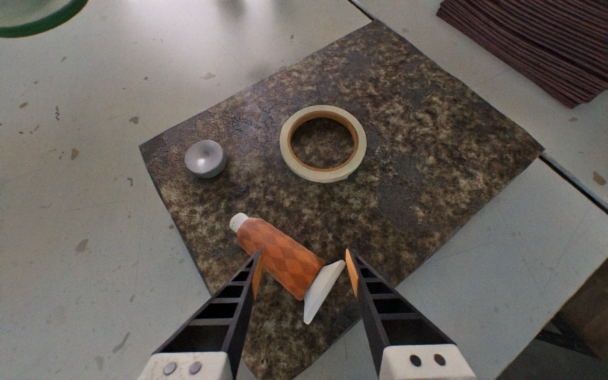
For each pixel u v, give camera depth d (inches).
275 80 11.29
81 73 13.93
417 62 11.71
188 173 9.38
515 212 10.48
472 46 14.65
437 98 10.81
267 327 7.29
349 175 9.31
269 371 6.86
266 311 7.46
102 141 12.06
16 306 9.12
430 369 3.33
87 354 8.50
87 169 11.44
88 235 10.18
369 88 11.06
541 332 22.55
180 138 10.03
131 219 10.45
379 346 3.90
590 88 11.63
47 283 9.44
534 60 12.82
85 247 9.98
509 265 9.61
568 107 12.71
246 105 10.71
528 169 11.31
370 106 10.65
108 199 10.82
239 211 8.75
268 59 14.30
